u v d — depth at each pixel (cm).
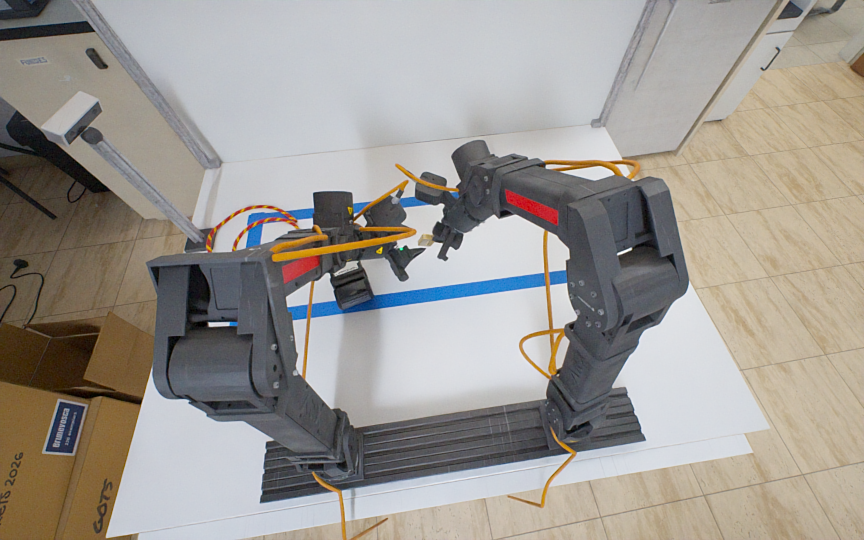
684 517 116.1
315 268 42.3
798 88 228.0
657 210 29.9
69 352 133.4
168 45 72.4
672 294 31.0
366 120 93.3
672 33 138.0
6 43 105.0
